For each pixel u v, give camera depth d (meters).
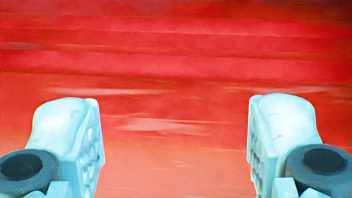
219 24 0.347
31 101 0.272
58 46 0.332
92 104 0.119
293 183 0.095
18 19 0.369
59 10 0.413
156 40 0.331
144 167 0.252
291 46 0.316
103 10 0.410
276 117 0.111
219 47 0.318
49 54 0.320
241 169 0.243
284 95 0.118
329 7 0.397
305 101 0.117
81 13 0.406
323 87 0.270
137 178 0.255
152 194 0.258
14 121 0.261
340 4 0.401
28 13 0.379
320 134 0.239
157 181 0.254
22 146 0.259
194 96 0.269
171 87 0.277
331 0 0.410
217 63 0.301
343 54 0.304
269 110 0.113
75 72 0.305
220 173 0.246
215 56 0.316
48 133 0.109
